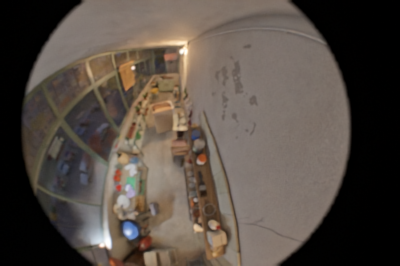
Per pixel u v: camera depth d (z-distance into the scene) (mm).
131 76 1912
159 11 171
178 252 714
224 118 517
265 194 186
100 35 196
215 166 608
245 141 339
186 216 1428
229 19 199
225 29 291
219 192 509
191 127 1047
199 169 723
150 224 1196
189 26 422
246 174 313
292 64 84
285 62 103
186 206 1600
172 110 2570
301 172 83
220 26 317
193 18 268
